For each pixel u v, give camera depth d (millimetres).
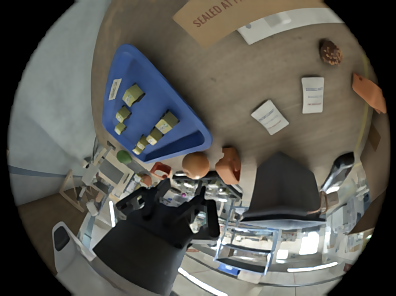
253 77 115
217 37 58
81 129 349
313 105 90
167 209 118
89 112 338
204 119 202
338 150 108
